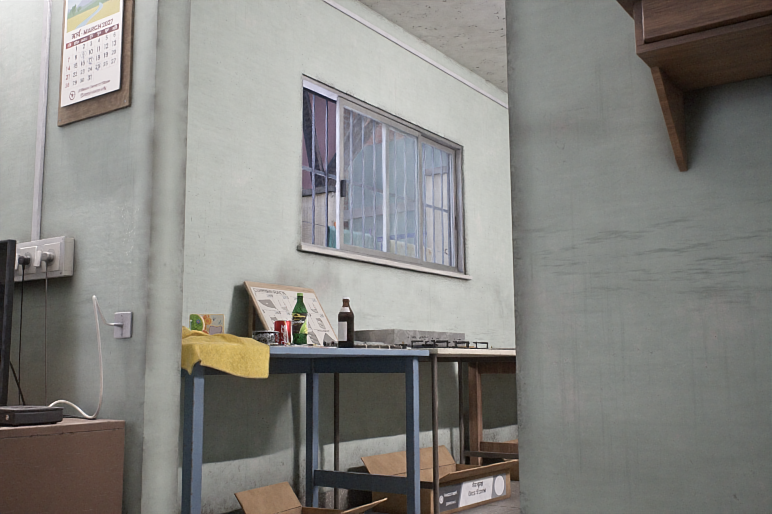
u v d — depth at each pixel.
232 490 3.279
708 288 1.331
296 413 3.643
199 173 3.277
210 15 3.404
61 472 1.917
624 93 1.449
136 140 2.235
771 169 1.295
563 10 1.535
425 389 4.568
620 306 1.411
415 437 3.283
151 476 2.095
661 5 1.185
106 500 2.012
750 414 1.274
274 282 3.594
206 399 3.205
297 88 3.844
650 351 1.373
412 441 3.278
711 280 1.329
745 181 1.316
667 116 1.314
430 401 4.601
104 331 2.223
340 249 4.037
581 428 1.427
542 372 1.480
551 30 1.545
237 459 3.317
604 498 1.391
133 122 2.252
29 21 2.621
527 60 1.567
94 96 2.336
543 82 1.542
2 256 2.141
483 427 5.102
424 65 4.870
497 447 4.757
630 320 1.399
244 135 3.515
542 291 1.497
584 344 1.441
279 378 3.570
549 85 1.535
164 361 2.162
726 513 1.278
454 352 3.539
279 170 3.686
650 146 1.412
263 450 3.447
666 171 1.391
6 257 2.130
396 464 4.027
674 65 1.264
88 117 2.363
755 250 1.296
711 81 1.337
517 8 1.592
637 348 1.387
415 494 3.248
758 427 1.265
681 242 1.364
